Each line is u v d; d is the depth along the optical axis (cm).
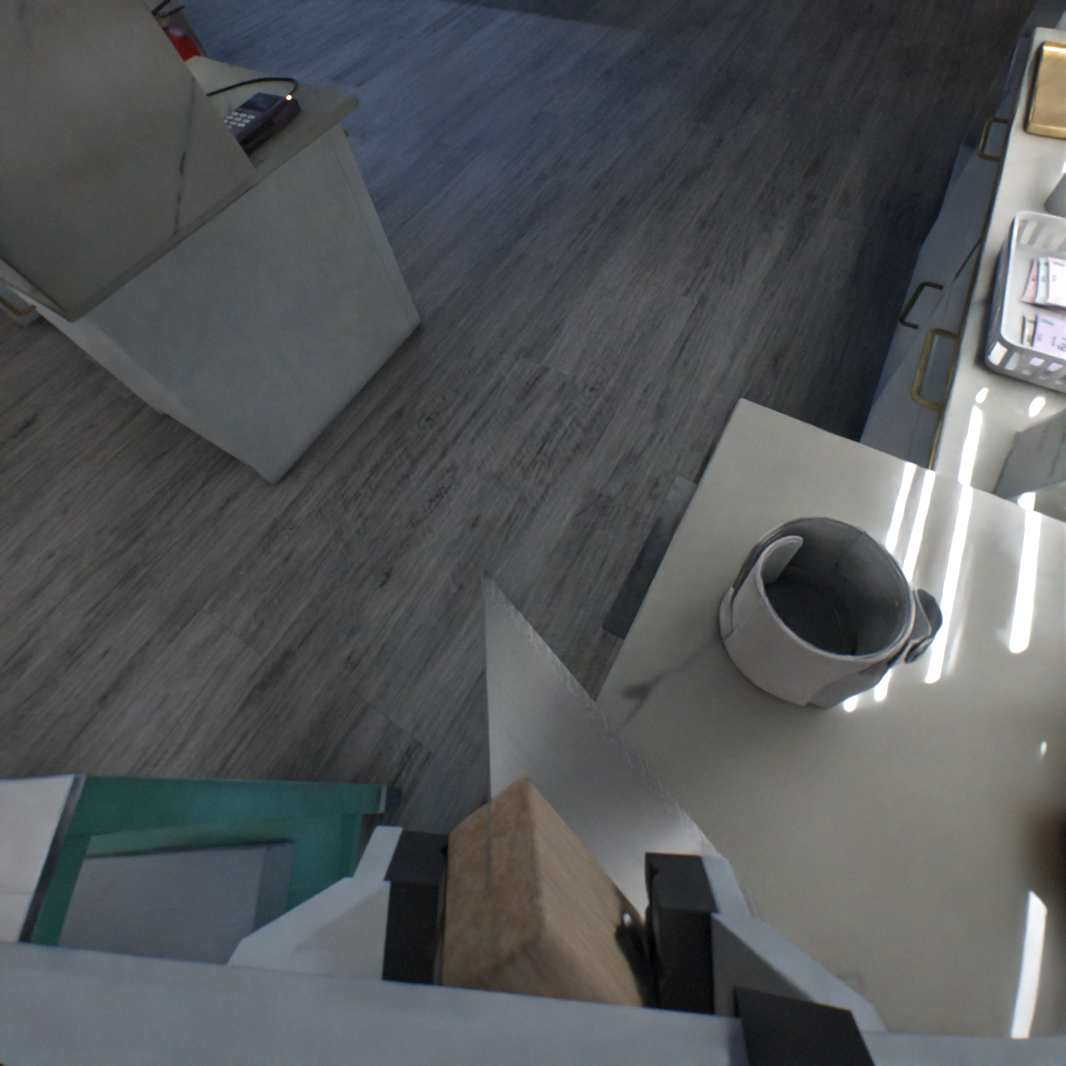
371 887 10.5
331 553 138.7
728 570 47.8
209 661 126.3
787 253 185.7
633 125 237.2
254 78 137.9
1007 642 43.0
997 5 271.8
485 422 157.4
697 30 282.4
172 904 79.8
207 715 120.0
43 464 161.6
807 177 207.7
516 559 134.0
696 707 42.2
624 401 157.5
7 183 82.0
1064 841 36.4
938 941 34.3
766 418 56.0
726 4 296.9
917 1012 32.7
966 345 75.6
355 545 139.4
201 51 259.7
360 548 138.8
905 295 171.1
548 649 20.6
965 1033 32.0
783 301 173.8
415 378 168.5
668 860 11.6
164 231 100.5
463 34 302.2
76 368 182.7
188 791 56.6
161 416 168.1
